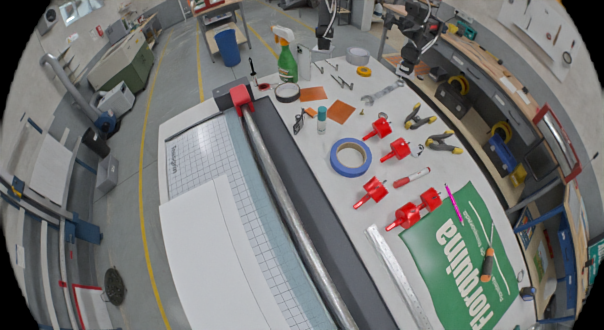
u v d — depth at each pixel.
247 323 0.332
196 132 0.582
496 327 0.247
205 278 0.378
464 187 0.475
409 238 0.427
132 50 1.850
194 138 0.570
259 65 2.285
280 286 0.376
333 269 0.405
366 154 0.513
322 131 0.563
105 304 0.896
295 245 0.437
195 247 0.413
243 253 0.409
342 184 0.503
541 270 0.705
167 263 1.203
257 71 2.217
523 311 0.229
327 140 0.568
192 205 0.464
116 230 1.303
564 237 0.391
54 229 0.636
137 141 1.822
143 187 1.524
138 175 1.592
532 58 0.620
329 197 0.488
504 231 0.396
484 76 0.956
